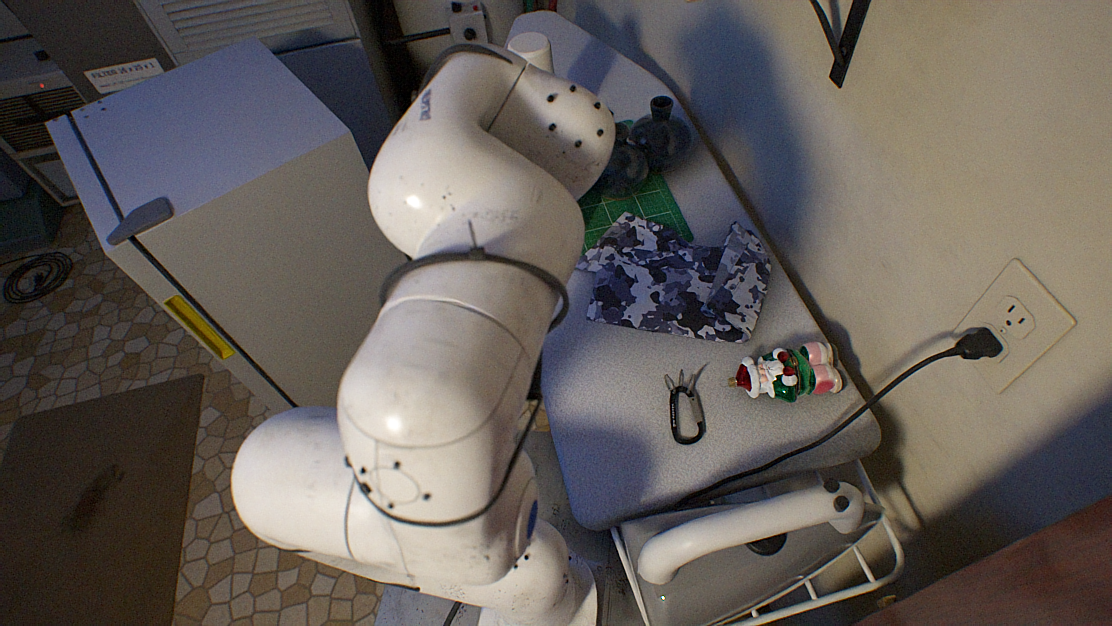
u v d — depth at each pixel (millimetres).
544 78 379
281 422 327
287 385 1411
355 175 1178
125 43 1659
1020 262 480
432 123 309
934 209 562
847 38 620
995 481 569
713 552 557
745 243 815
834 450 665
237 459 322
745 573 548
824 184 732
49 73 1924
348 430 240
